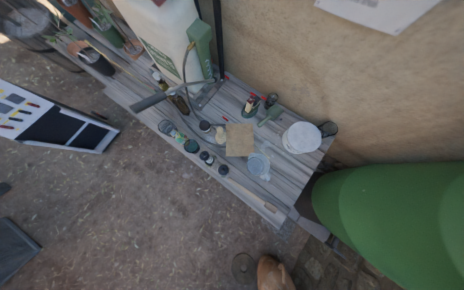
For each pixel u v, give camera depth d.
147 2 0.446
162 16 0.442
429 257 0.373
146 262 1.290
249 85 0.862
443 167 0.427
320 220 0.788
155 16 0.444
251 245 1.292
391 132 0.579
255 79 0.785
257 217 1.343
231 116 0.804
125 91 0.861
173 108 0.826
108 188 1.456
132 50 1.064
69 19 1.558
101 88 1.742
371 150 0.711
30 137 1.068
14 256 1.336
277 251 1.276
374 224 0.472
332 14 0.404
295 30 0.480
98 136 1.438
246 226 1.328
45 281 1.298
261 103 0.816
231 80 0.860
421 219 0.382
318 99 0.639
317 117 0.734
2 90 1.021
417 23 0.351
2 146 1.590
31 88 1.751
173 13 0.447
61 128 1.171
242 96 0.831
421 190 0.405
